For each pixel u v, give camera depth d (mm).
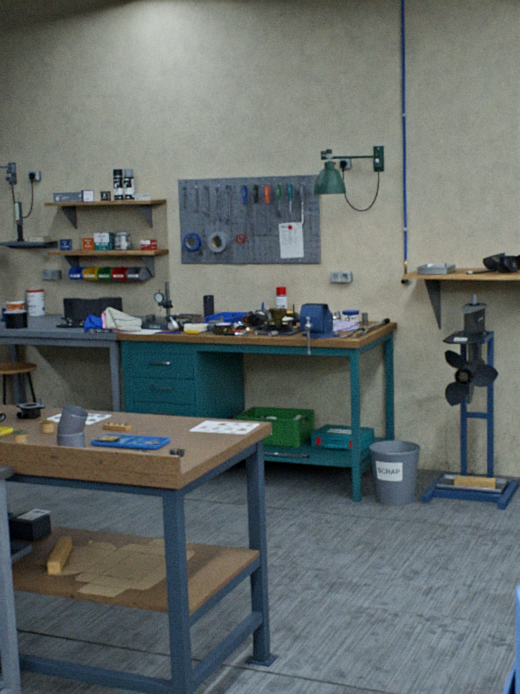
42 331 6305
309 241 6310
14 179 7078
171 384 6040
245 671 3780
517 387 5976
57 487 6166
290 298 6438
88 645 4037
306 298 6397
